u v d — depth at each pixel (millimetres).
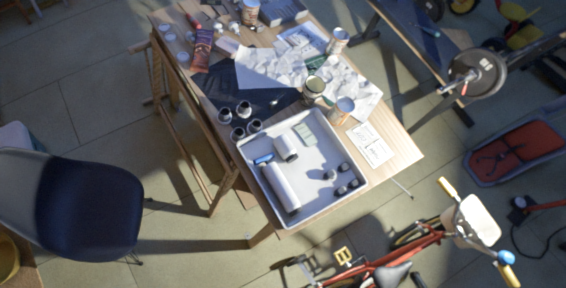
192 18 1315
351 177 1081
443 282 1628
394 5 1786
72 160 1424
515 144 1849
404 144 1127
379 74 2128
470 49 1118
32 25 2355
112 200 1432
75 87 2122
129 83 2119
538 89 2080
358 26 2291
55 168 1373
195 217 1800
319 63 1254
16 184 1189
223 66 1253
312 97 1101
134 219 1402
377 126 1154
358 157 1111
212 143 1234
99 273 1701
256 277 1680
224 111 1152
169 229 1779
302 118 1158
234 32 1295
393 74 2129
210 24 1337
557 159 1877
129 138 1976
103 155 1941
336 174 1086
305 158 1108
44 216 1337
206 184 1865
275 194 1066
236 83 1224
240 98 1200
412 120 1995
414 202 1798
